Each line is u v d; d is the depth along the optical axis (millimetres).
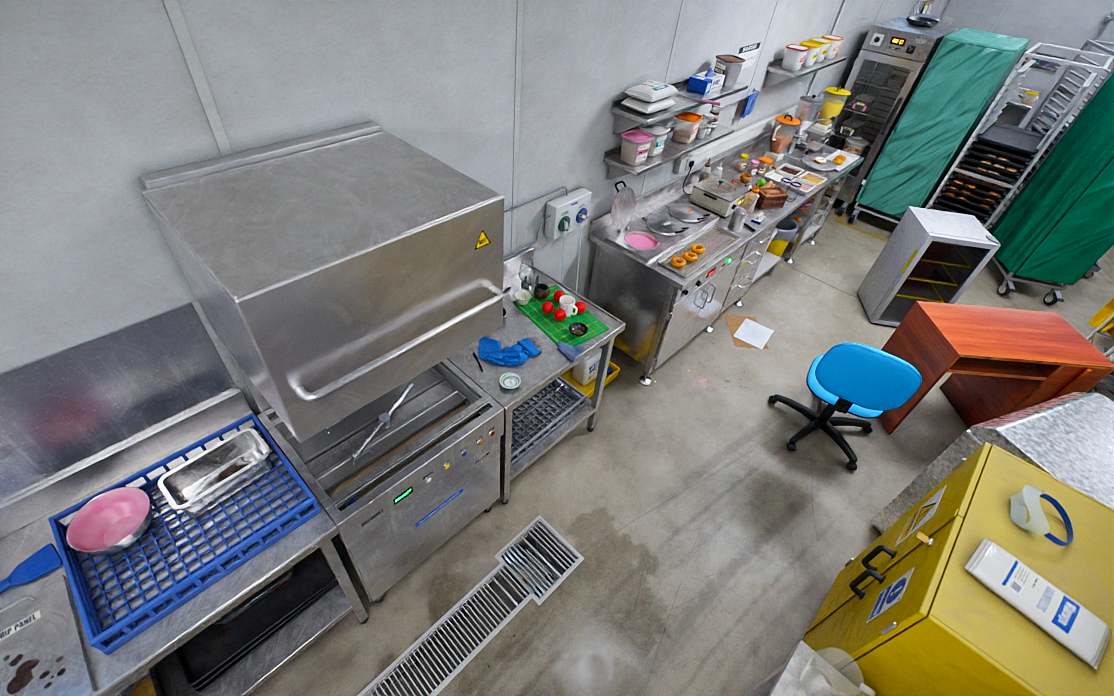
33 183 1264
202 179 1452
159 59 1312
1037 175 4464
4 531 1624
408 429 2160
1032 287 4776
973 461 1727
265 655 2004
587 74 2478
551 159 2616
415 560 2333
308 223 1314
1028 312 3166
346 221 1333
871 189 5202
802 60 3756
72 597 1516
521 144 2405
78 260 1411
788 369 3740
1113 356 3267
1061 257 4286
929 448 3277
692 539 2718
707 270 3057
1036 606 1305
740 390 3552
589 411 3025
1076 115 4532
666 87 2684
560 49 2270
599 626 2373
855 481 3055
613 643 2324
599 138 2812
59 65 1190
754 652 2333
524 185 2571
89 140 1297
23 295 1364
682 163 3567
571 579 2524
